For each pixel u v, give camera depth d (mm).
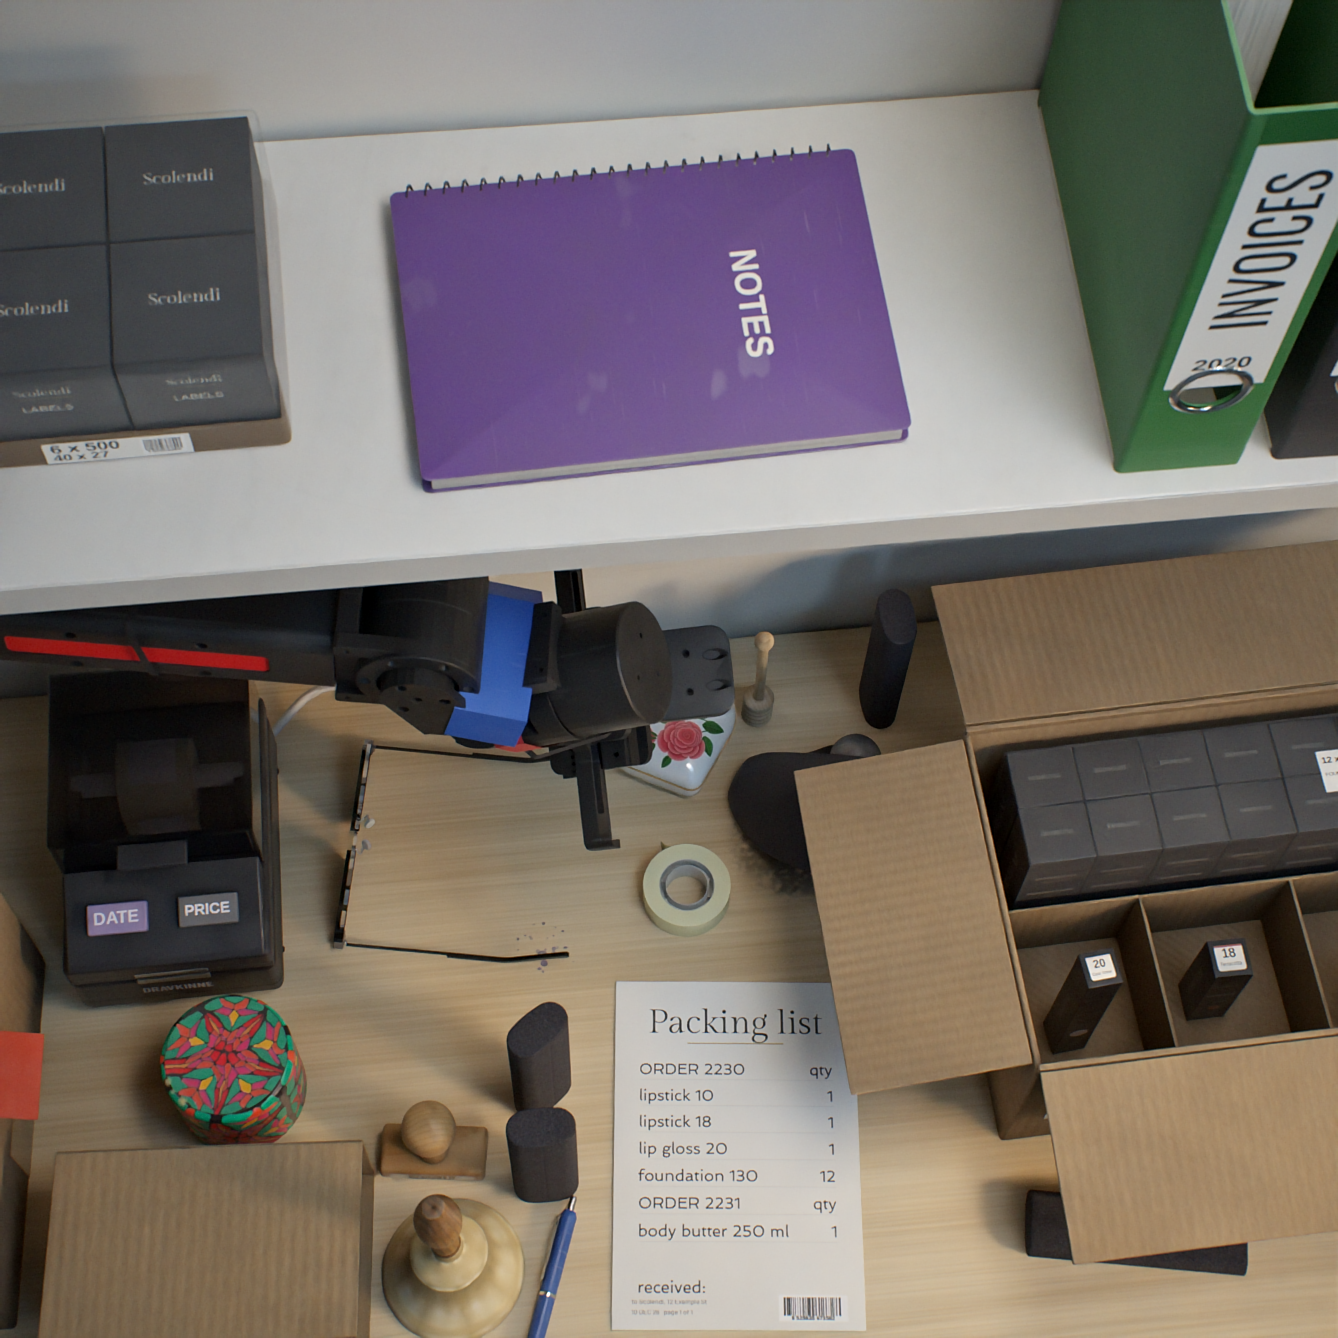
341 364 1035
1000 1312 1401
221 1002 1394
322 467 1012
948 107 1105
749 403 1018
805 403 1019
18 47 1021
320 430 1020
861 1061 1332
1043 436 1029
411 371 1020
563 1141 1309
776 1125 1443
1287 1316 1405
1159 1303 1406
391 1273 1390
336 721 1553
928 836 1381
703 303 1040
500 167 1083
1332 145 830
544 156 1086
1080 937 1487
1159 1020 1422
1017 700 1412
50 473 1007
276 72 1050
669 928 1488
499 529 1001
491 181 1079
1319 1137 1312
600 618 1168
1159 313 934
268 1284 1320
